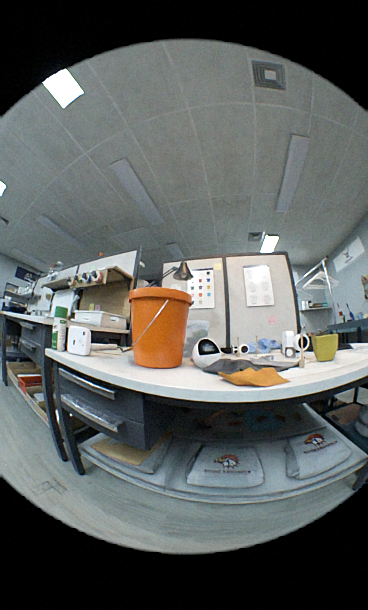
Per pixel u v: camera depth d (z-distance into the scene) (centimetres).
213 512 17.0
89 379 37.1
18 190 93.4
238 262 150.3
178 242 289.7
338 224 167.2
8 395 56.1
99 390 32.8
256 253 147.0
